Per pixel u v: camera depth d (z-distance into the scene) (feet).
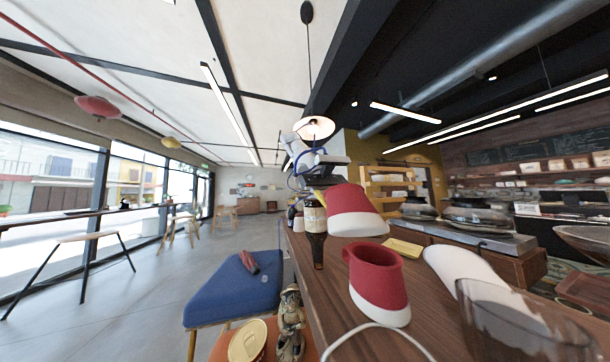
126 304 3.244
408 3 2.449
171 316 2.893
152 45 3.025
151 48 3.086
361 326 0.502
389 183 2.625
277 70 3.730
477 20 2.726
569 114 5.885
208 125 6.633
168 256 5.713
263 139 8.572
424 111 5.915
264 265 2.062
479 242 1.252
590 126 5.472
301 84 4.240
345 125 7.004
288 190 18.811
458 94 4.888
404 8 2.515
